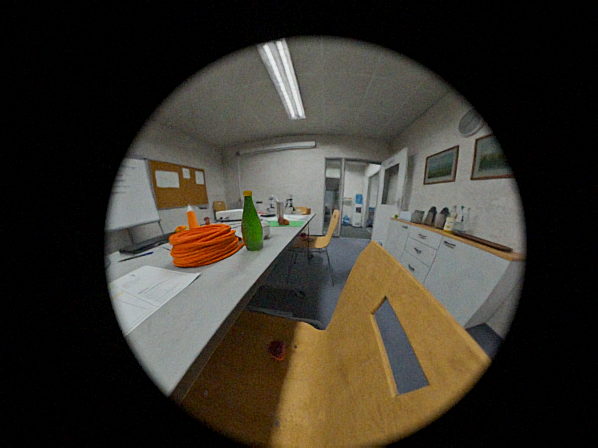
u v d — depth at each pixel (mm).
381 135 1906
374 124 1600
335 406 115
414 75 558
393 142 1967
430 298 74
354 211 4455
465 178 744
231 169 2547
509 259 297
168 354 66
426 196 1350
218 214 942
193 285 176
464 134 600
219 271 231
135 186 705
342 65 639
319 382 201
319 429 109
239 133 1830
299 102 1204
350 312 216
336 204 10762
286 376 231
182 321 106
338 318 266
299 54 533
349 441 58
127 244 823
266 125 1725
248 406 152
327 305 1007
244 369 231
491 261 399
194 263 230
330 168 4174
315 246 1183
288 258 1887
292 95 1065
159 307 112
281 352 247
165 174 1222
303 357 283
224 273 226
